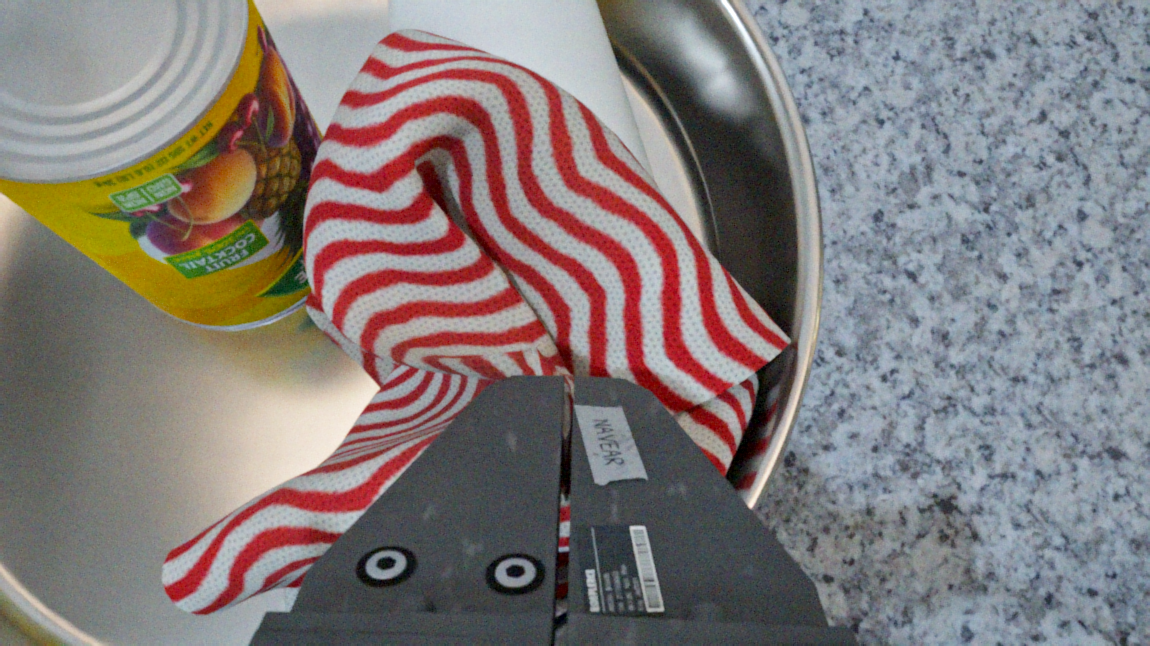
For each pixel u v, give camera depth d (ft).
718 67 0.883
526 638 0.324
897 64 1.047
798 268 0.767
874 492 0.884
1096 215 0.989
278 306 0.886
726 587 0.384
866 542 0.869
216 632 0.808
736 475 0.722
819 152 1.007
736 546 0.410
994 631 0.844
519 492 0.442
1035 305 0.953
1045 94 1.038
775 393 0.734
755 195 0.858
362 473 0.619
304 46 1.010
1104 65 1.053
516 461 0.467
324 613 0.334
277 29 1.017
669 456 0.477
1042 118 1.028
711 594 0.380
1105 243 0.978
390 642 0.320
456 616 0.334
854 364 0.927
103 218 0.645
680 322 0.677
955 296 0.954
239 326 0.897
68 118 0.603
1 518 0.836
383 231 0.665
